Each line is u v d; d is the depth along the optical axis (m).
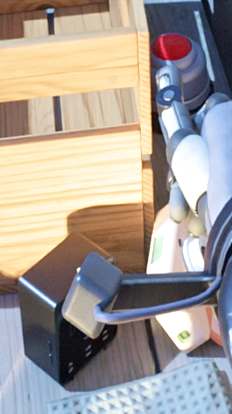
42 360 1.024
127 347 1.055
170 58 1.243
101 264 0.519
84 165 1.049
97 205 1.070
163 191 1.197
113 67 1.007
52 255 1.022
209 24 1.470
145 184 1.064
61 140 1.036
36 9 1.415
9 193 1.056
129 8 1.072
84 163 1.048
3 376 1.040
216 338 1.039
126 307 0.523
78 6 1.418
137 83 1.016
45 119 1.271
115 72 1.009
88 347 1.035
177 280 0.533
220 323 0.512
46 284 0.998
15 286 1.104
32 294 0.997
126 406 0.992
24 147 1.035
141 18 1.009
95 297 0.504
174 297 0.534
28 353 1.037
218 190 0.582
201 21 1.401
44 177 1.051
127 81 1.014
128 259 1.101
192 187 0.598
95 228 1.081
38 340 1.016
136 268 1.107
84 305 0.506
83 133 1.040
